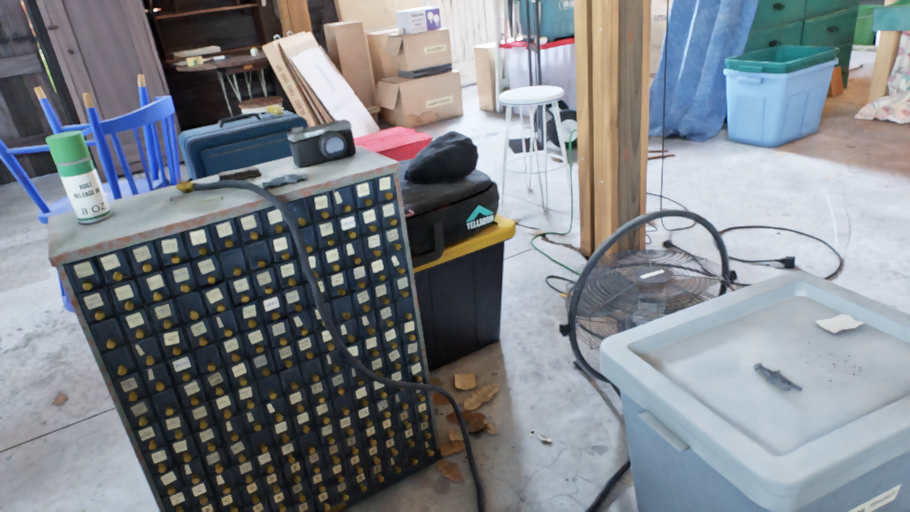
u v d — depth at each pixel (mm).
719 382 1121
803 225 2612
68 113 4766
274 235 1180
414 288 1389
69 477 1697
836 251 2356
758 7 3847
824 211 2716
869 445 921
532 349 2006
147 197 1233
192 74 5225
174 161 2516
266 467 1332
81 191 1095
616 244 2439
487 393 1822
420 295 1809
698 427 995
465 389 1850
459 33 6256
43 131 4824
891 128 3663
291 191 1166
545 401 1765
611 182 2316
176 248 1092
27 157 4822
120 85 4452
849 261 2295
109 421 1908
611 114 2208
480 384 1870
